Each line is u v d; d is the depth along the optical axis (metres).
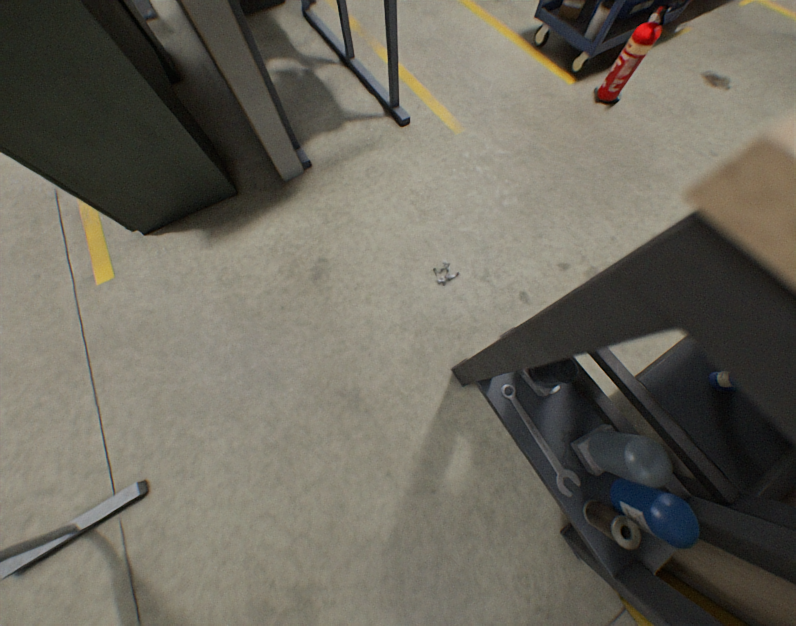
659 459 0.515
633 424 0.883
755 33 1.672
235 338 0.992
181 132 0.938
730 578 0.601
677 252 0.160
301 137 1.364
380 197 1.224
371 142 1.349
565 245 1.129
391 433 0.876
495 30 1.696
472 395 0.917
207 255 1.119
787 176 0.105
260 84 0.909
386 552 0.767
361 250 1.125
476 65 1.569
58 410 0.906
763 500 0.607
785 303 0.131
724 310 0.155
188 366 0.956
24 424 0.891
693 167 1.280
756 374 0.157
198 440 0.872
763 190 0.112
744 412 0.705
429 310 1.028
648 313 0.202
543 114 1.417
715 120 1.395
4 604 0.730
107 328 1.008
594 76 1.528
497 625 0.711
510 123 1.394
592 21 1.354
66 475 0.838
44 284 1.075
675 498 0.536
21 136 0.753
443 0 1.827
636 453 0.522
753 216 0.118
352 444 0.865
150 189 1.029
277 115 1.014
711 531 0.568
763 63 1.564
